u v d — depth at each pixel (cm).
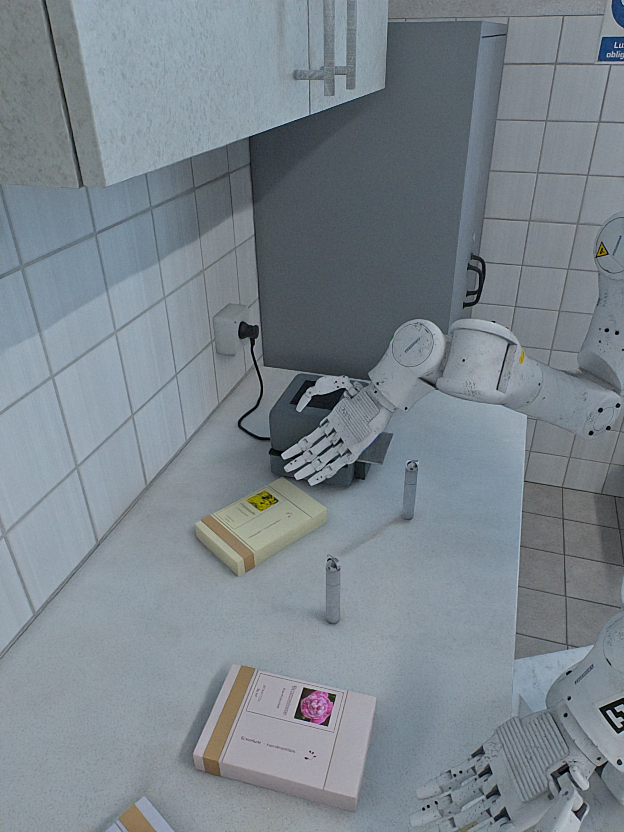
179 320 112.5
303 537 98.9
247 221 134.3
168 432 114.8
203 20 48.4
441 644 81.4
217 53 51.2
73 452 89.1
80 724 72.5
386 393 84.1
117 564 94.3
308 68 71.8
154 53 42.9
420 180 122.2
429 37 109.5
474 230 170.8
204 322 122.1
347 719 69.5
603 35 173.2
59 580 90.2
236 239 130.3
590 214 197.6
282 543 95.9
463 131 115.5
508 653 80.1
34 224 75.1
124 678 77.6
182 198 107.1
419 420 128.3
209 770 67.1
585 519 235.6
